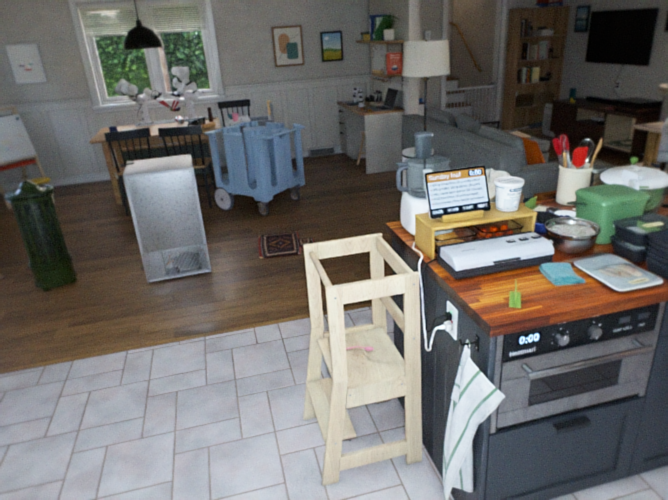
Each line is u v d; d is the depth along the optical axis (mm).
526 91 7935
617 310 1548
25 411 2634
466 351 1604
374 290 1801
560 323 1544
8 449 2394
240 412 2533
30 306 3690
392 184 5949
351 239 2153
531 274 1720
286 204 5498
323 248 2136
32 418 2581
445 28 7262
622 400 1770
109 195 6214
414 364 1974
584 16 7106
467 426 1660
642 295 1553
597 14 6816
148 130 5224
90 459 2305
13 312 3622
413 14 5687
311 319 2252
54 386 2812
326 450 2028
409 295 1846
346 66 7135
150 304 3613
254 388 2696
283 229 4815
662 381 1767
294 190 5551
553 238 1840
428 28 7220
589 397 1704
